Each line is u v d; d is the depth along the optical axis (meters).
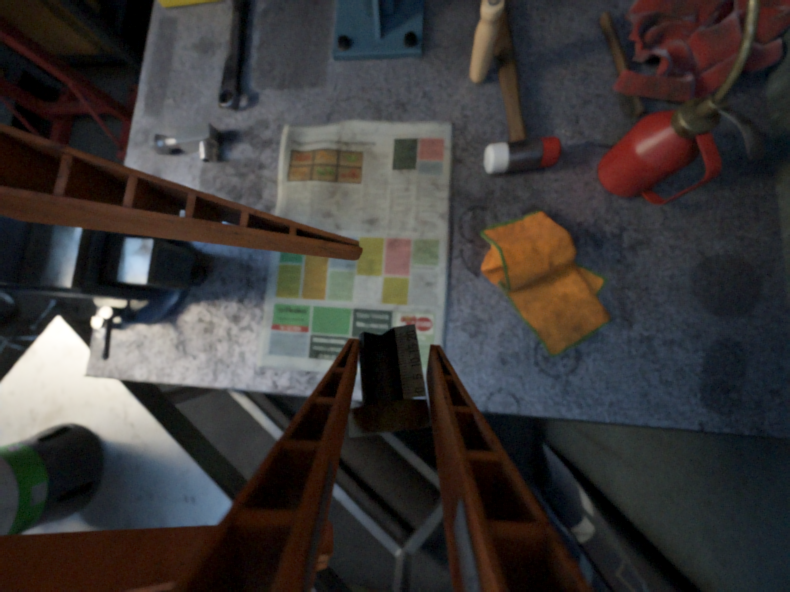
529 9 0.445
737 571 0.415
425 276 0.408
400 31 0.449
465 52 0.447
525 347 0.383
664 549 0.539
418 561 1.173
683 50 0.390
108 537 0.084
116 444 0.478
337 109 0.457
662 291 0.375
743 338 0.358
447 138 0.430
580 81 0.422
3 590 0.066
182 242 0.440
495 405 0.378
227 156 0.466
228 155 0.466
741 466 0.417
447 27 0.455
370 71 0.459
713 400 0.353
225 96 0.471
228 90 0.466
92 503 0.470
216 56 0.493
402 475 1.221
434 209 0.415
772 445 0.381
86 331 0.536
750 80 0.397
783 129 0.373
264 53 0.484
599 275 0.381
